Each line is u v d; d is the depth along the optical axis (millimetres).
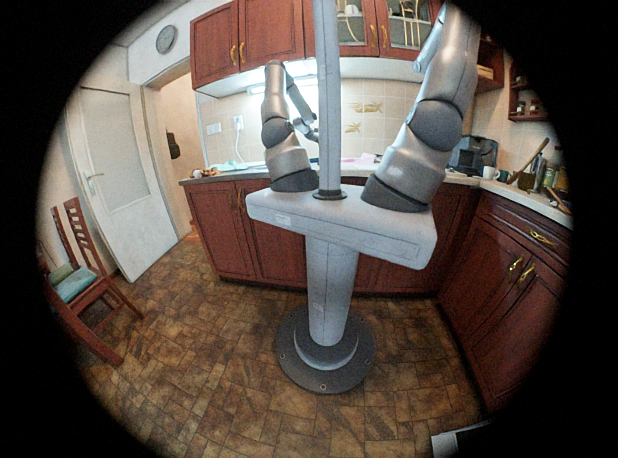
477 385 389
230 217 892
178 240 1899
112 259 1181
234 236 952
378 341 753
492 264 470
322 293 485
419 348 670
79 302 436
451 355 583
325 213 312
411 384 521
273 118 428
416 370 573
